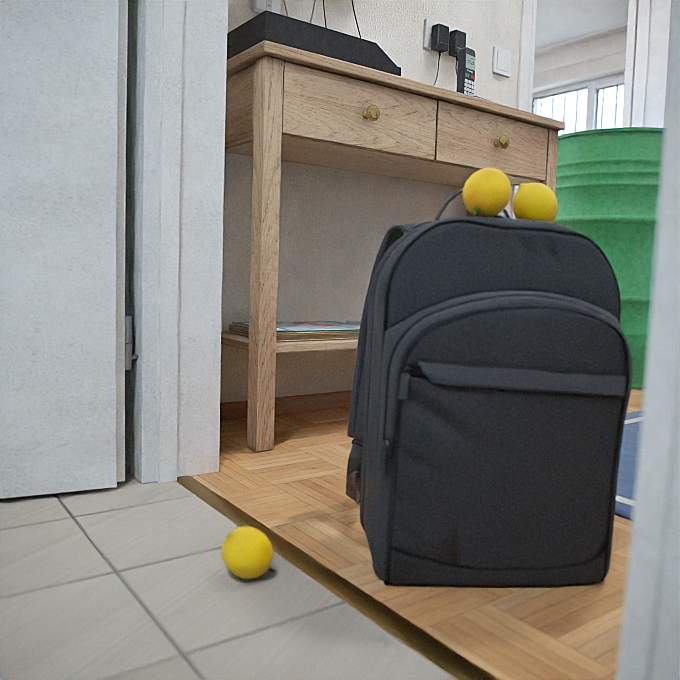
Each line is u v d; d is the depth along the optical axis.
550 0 5.229
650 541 0.384
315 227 1.710
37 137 0.953
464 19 1.946
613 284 0.784
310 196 1.691
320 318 1.750
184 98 1.078
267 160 1.265
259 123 1.266
